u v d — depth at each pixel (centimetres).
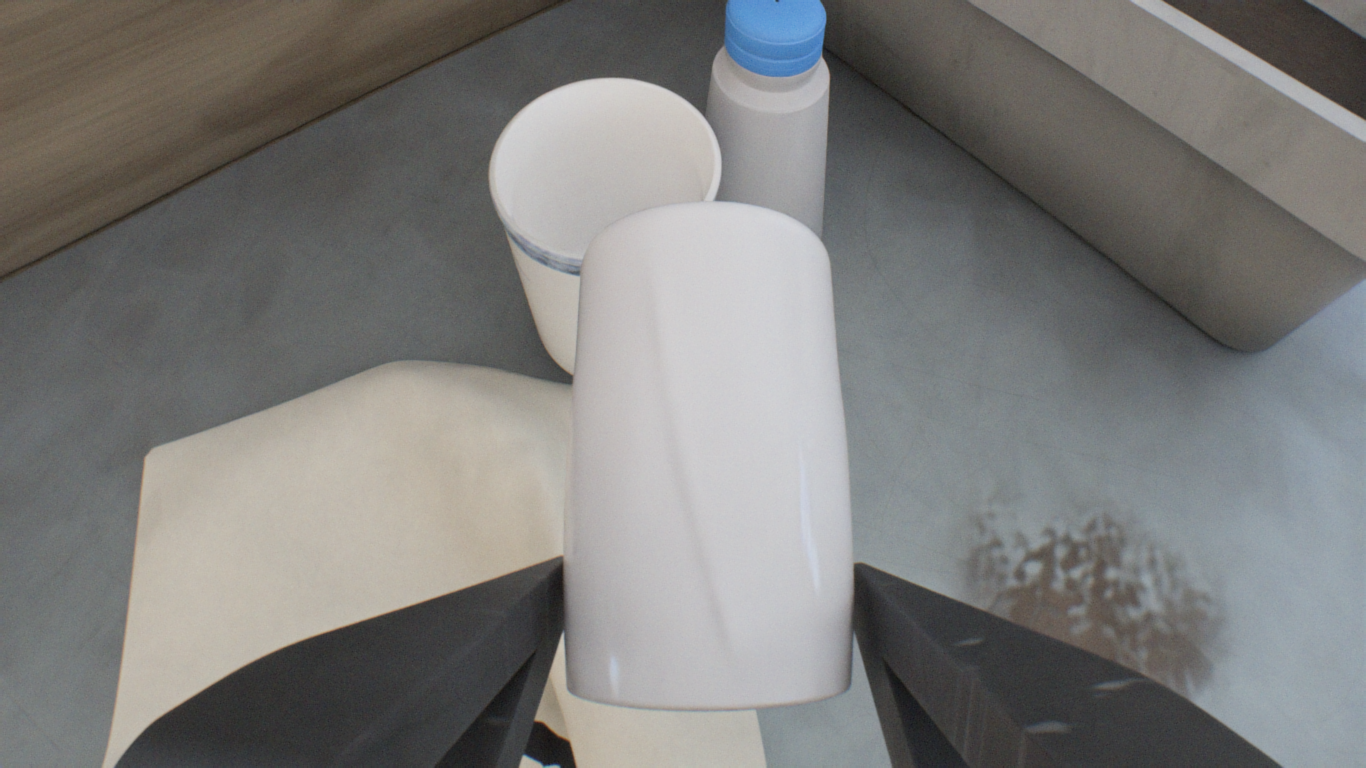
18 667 20.3
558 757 19.5
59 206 31.2
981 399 28.9
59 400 26.6
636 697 9.4
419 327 30.6
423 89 41.5
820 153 30.8
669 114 28.5
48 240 31.4
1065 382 29.4
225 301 30.7
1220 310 29.3
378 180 36.4
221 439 25.5
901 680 9.6
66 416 26.1
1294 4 42.5
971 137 37.9
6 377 27.1
